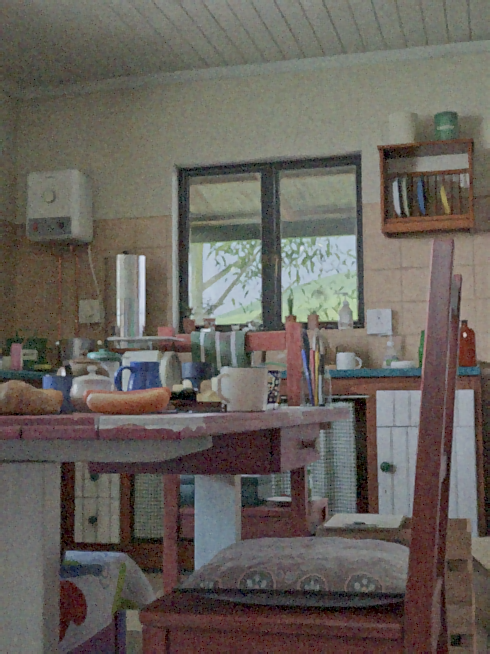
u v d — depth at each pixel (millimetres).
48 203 4895
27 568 1423
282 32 4483
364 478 4618
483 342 4540
